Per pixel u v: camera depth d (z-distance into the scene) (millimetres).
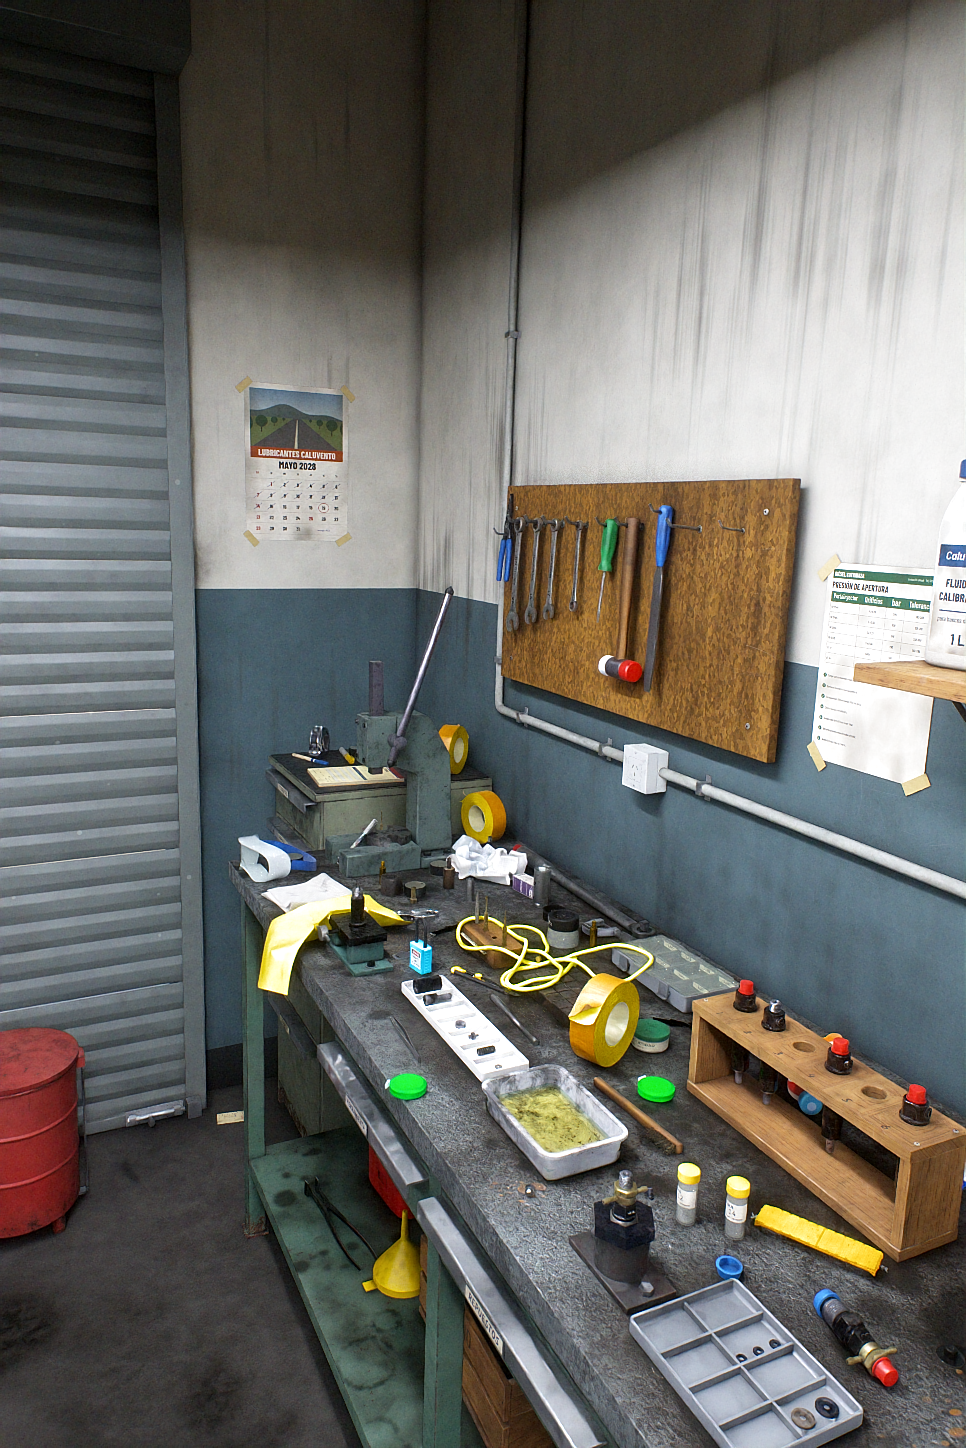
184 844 2714
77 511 2487
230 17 2465
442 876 2192
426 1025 1552
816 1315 1013
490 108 2383
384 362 2788
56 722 2543
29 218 2348
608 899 2090
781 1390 920
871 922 1499
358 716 2203
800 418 1564
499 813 2374
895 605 1422
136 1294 2208
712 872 1820
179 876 2752
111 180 2402
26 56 2285
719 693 1714
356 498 2826
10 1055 2343
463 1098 1362
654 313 1873
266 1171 2307
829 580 1528
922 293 1357
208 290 2557
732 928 1781
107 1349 2066
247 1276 2267
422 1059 1456
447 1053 1474
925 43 1333
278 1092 2928
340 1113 2552
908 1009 1448
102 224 2412
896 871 1431
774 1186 1204
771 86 1580
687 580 1772
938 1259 1096
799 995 1642
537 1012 1604
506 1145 1264
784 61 1554
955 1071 1385
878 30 1398
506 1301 1133
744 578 1642
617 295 1974
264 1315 2160
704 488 1717
